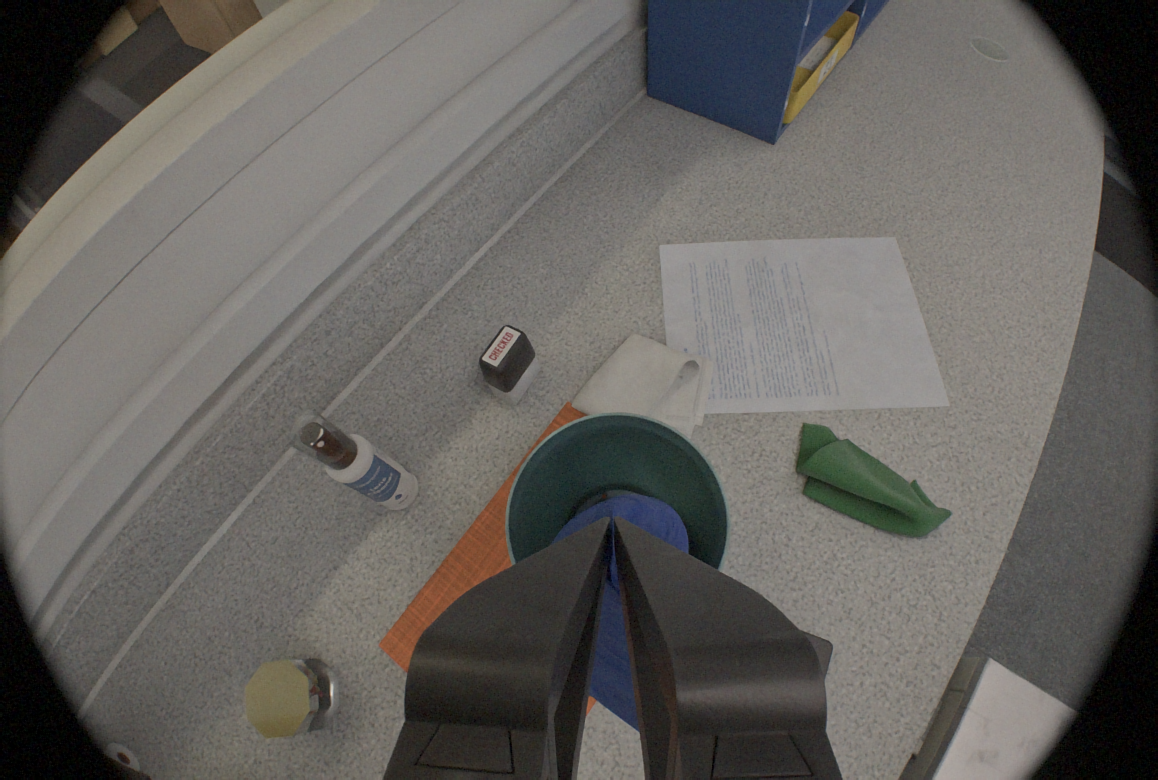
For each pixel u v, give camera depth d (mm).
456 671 65
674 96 693
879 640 407
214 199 356
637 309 569
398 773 57
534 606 81
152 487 432
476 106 486
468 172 561
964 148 631
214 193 353
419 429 532
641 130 692
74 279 298
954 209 588
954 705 382
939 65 711
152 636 463
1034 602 1151
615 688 225
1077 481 1261
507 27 491
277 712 382
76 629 396
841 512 451
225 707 430
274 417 493
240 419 459
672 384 510
